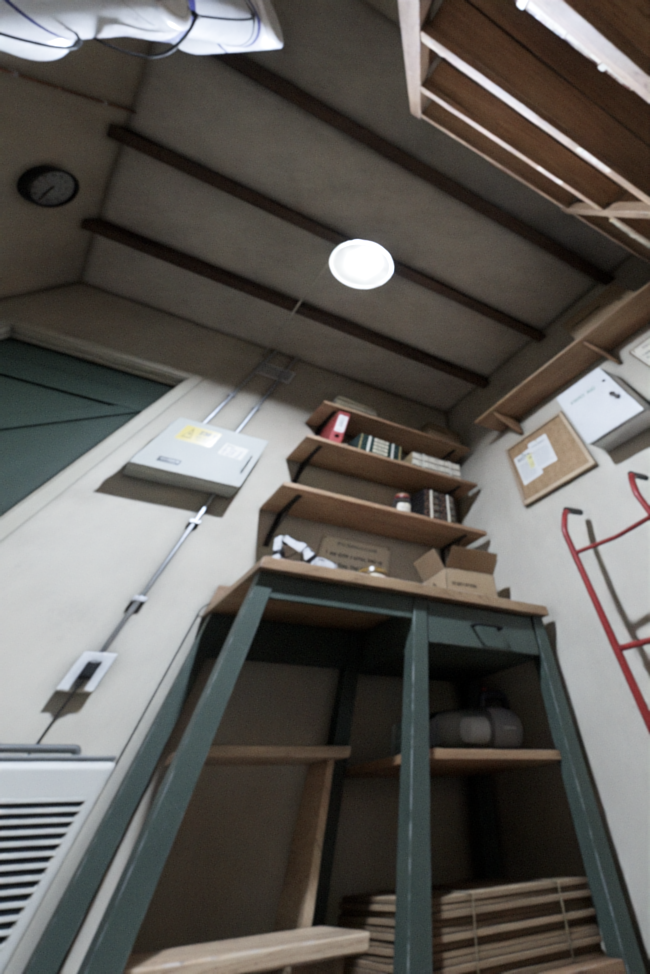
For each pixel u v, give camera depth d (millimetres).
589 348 1908
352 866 870
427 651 991
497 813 1065
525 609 1243
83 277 2263
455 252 2278
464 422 2755
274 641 1133
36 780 636
